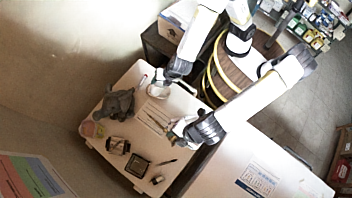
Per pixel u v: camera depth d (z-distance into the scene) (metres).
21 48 0.439
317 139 1.791
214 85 1.201
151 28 1.147
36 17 0.429
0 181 0.210
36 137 0.565
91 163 0.879
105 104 0.722
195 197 0.790
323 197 0.783
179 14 0.956
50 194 0.360
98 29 0.779
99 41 0.844
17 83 0.495
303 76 0.415
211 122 0.437
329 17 1.698
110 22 0.821
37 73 0.581
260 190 0.810
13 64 0.436
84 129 0.781
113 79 1.216
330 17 1.681
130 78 1.003
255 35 1.103
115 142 0.845
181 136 0.564
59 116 0.881
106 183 0.792
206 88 1.440
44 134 0.659
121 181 0.994
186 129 0.526
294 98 1.958
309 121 1.867
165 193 1.506
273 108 1.894
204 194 0.798
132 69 1.023
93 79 1.002
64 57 0.687
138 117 0.930
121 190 0.856
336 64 2.254
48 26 0.505
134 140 0.888
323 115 1.908
